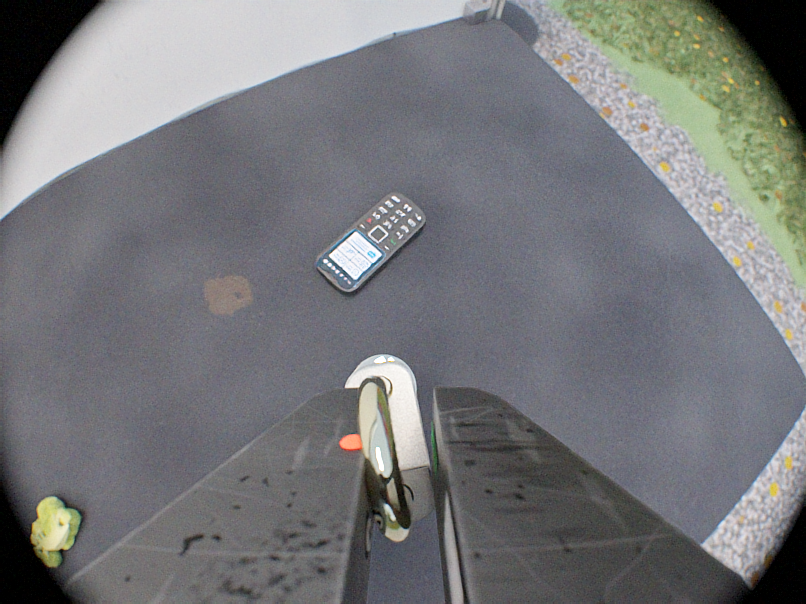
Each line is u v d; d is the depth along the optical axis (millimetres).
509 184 477
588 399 396
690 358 421
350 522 50
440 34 563
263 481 58
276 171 456
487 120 510
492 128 505
